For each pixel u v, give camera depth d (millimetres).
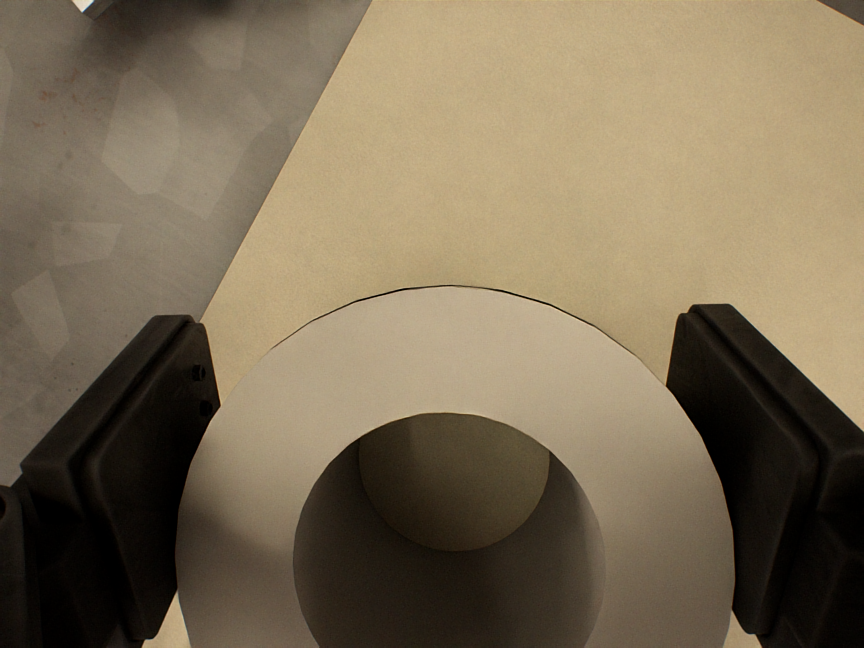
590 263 137
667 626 84
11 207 145
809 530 70
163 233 143
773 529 74
